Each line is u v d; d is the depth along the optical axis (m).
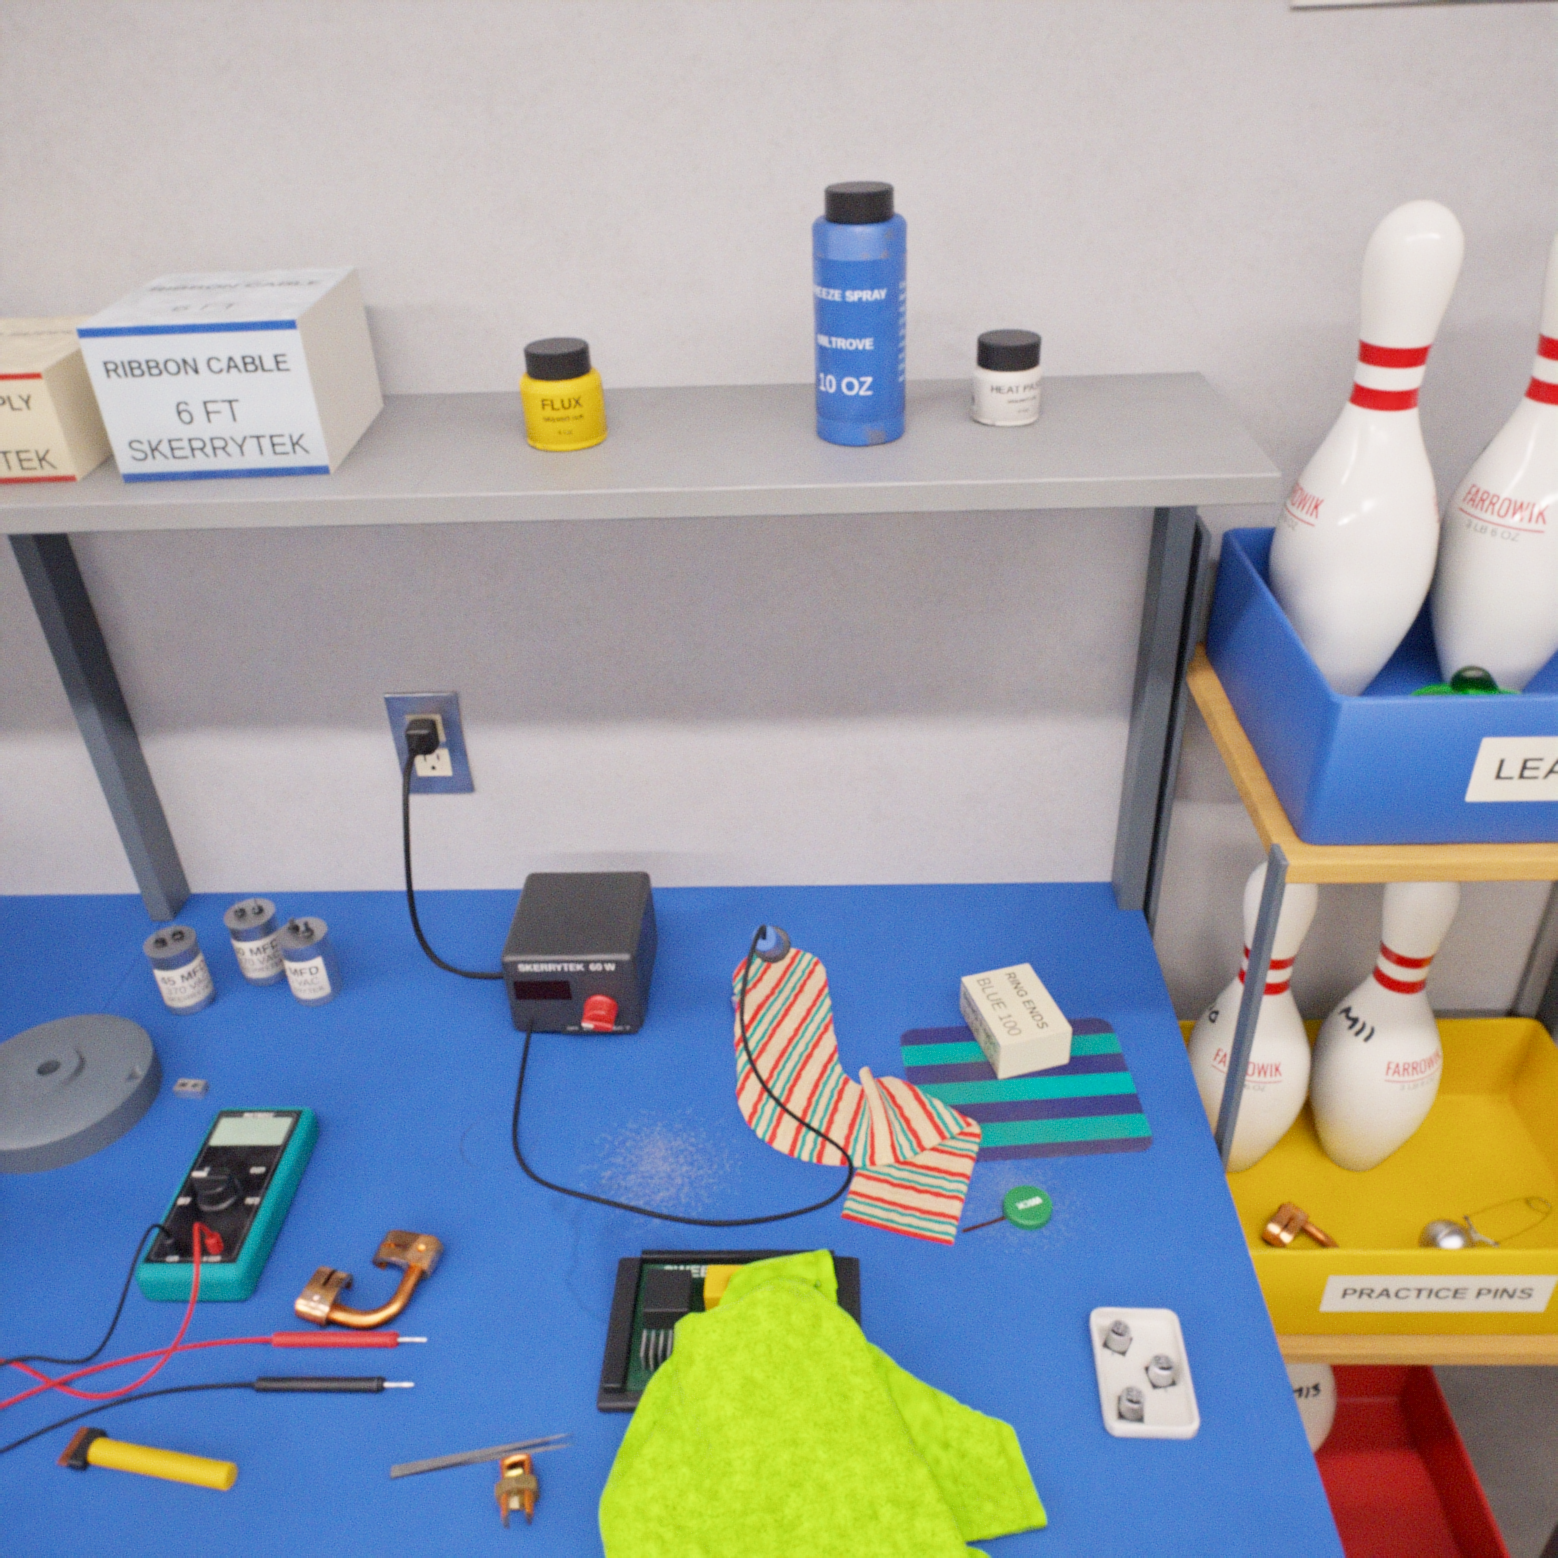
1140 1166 1.072
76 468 0.968
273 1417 0.917
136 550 1.213
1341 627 1.032
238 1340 0.962
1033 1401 0.907
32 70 1.004
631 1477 0.809
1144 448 0.950
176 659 1.273
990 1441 0.877
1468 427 1.121
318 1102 1.162
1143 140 1.010
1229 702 1.127
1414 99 0.990
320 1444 0.899
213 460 0.956
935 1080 1.155
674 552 1.200
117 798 1.301
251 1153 1.069
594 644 1.253
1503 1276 1.194
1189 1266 0.992
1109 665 1.250
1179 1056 1.172
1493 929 1.406
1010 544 1.188
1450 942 1.417
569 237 1.058
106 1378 0.946
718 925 1.347
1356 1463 1.710
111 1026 1.200
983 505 0.917
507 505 0.927
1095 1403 0.904
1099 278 1.064
